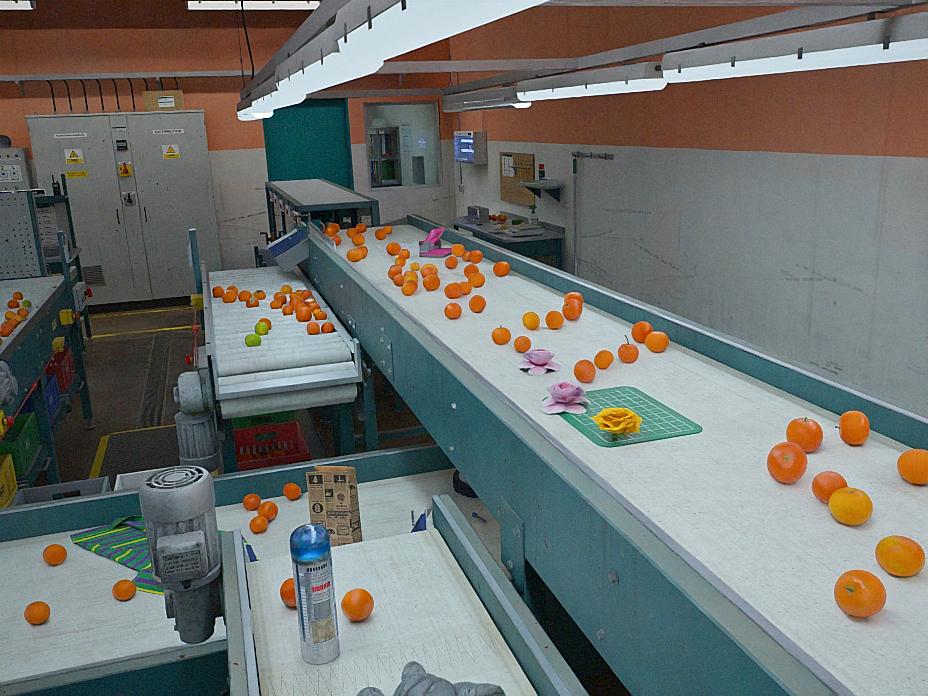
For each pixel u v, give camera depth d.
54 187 7.181
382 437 4.190
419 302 2.764
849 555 1.114
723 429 1.568
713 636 0.902
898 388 3.765
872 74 3.698
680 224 5.336
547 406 1.705
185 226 8.776
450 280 3.119
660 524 1.218
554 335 2.283
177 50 8.708
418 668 1.070
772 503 1.268
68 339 5.989
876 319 3.842
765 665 0.821
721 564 1.104
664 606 1.001
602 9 5.991
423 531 1.835
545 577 1.391
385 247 3.997
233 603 1.475
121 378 6.415
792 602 1.014
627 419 1.505
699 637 0.931
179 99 8.483
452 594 1.585
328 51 1.526
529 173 7.632
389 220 9.829
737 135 4.669
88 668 1.779
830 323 4.134
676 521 1.225
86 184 8.393
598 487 1.226
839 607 0.983
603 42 6.034
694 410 1.673
